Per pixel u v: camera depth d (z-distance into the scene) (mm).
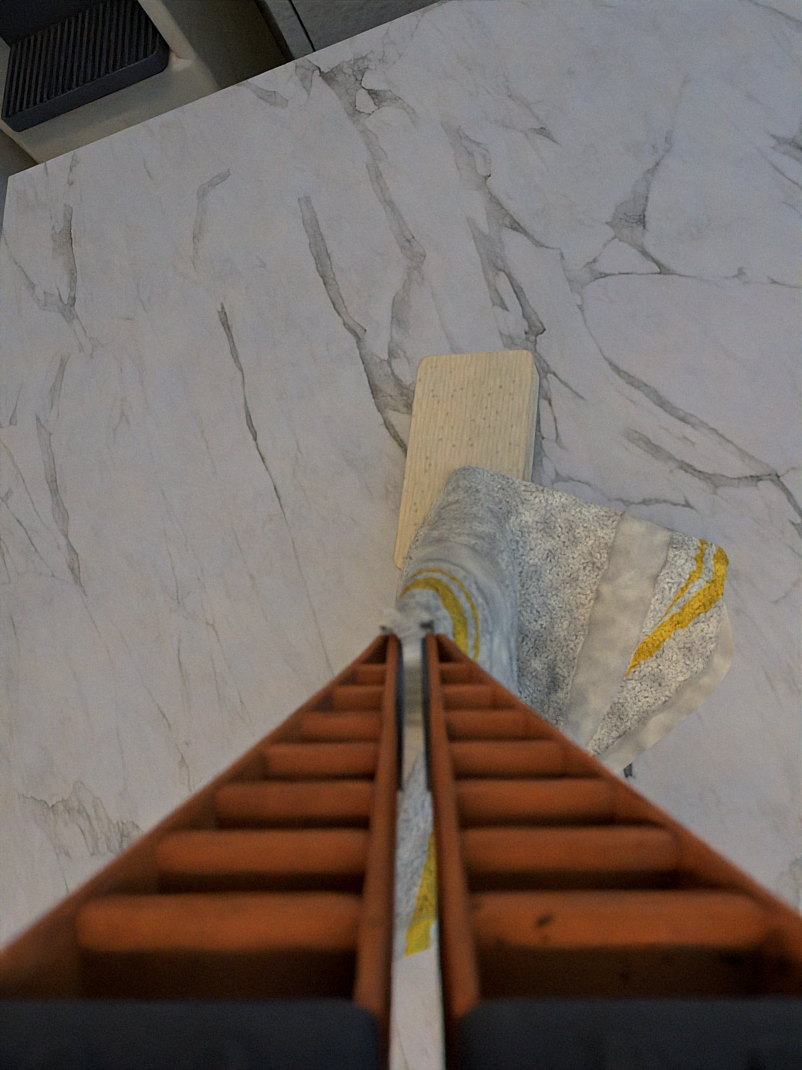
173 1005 57
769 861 305
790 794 309
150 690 431
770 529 341
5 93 970
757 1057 51
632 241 408
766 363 364
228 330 491
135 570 460
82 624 462
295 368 462
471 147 465
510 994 70
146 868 79
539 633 345
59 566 482
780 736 316
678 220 402
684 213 402
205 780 402
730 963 69
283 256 493
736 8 428
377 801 87
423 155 477
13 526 506
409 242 460
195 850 80
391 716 112
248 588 428
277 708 400
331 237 483
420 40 507
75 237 573
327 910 68
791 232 378
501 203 445
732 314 377
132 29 923
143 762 419
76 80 926
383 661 152
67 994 69
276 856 80
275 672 407
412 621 151
